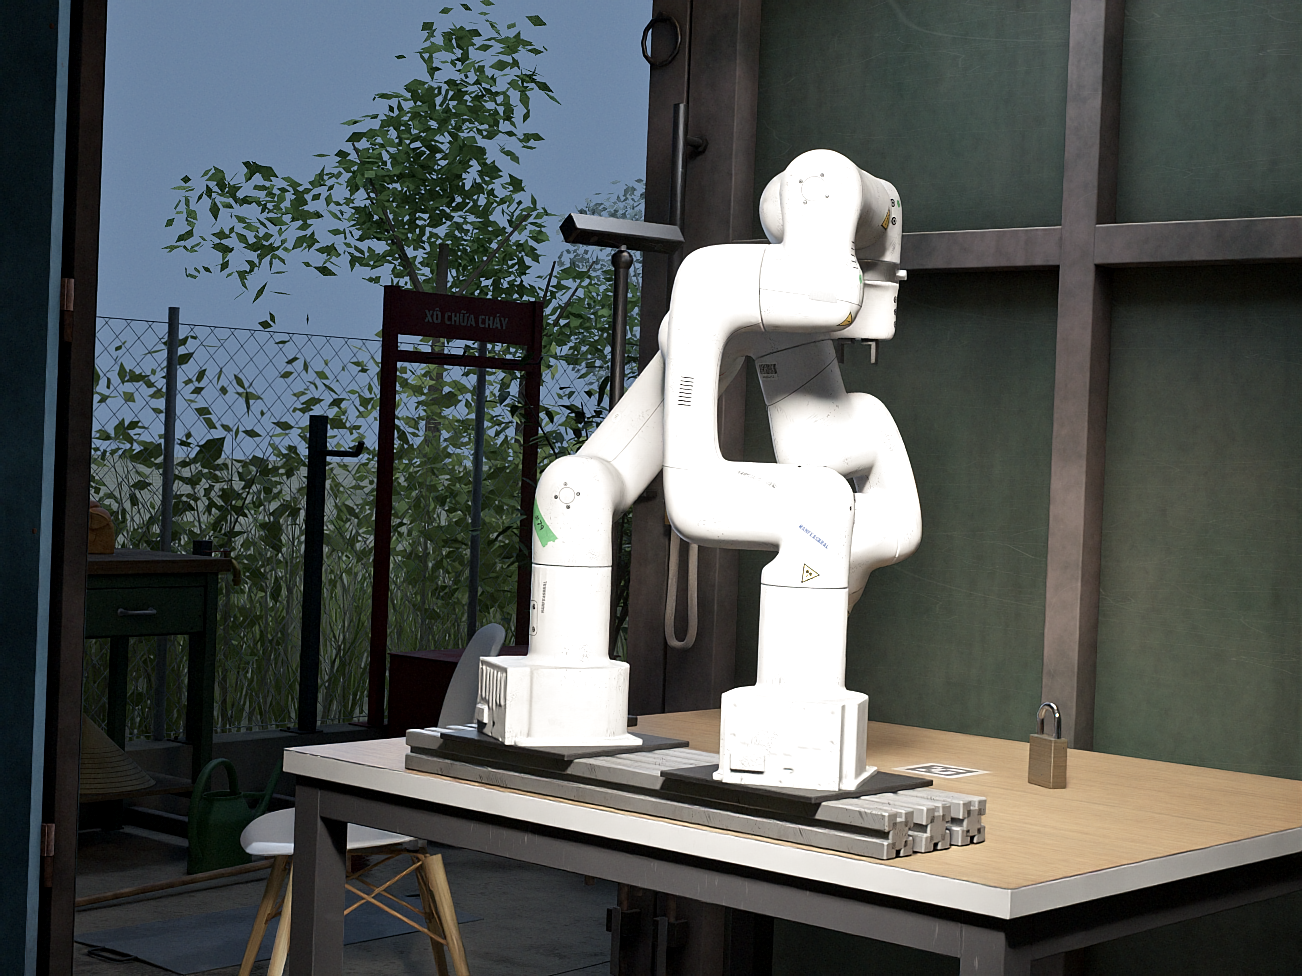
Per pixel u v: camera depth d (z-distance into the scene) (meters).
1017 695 2.865
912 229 2.985
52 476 4.181
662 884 2.018
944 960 2.933
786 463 2.151
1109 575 2.779
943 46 2.956
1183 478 2.714
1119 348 2.775
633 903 3.233
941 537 2.947
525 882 5.893
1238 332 2.668
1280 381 2.632
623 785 2.065
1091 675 2.779
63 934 4.233
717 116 3.149
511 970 4.898
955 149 2.941
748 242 3.110
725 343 2.025
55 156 4.146
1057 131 2.838
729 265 1.989
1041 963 2.778
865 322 2.198
